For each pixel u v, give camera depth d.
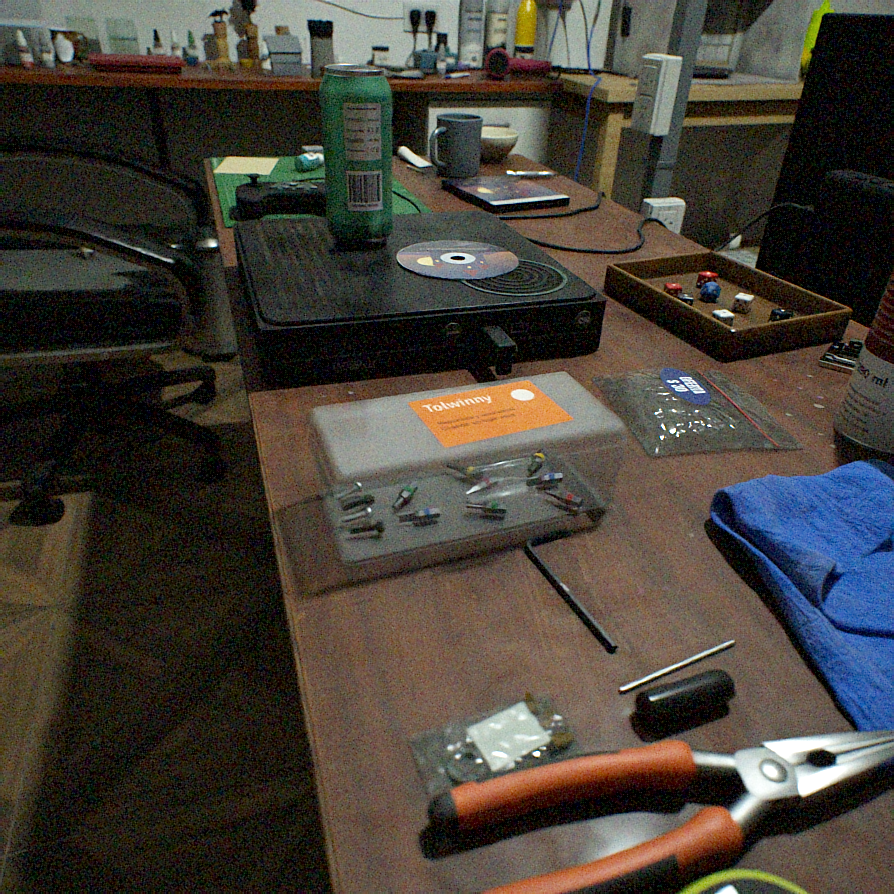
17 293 1.413
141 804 1.055
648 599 0.393
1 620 1.340
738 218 3.011
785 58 2.254
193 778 1.090
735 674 0.352
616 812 0.291
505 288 0.645
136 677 1.241
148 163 1.783
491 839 0.279
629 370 0.635
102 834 1.018
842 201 0.924
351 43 2.235
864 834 0.289
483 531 0.437
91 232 1.263
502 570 0.408
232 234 0.927
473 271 0.674
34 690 1.213
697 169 2.832
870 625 0.372
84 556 1.491
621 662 0.355
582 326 0.644
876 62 0.906
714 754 0.298
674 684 0.327
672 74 1.286
